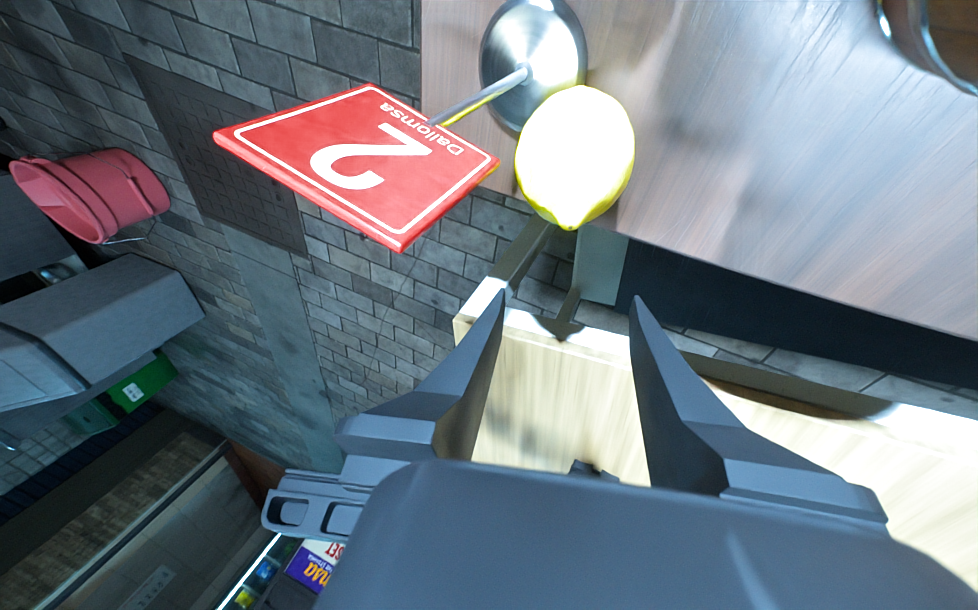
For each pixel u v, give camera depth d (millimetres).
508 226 1214
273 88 1286
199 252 2110
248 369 2842
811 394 337
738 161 233
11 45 1705
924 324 248
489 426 525
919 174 210
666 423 125
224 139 117
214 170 1650
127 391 3177
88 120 1799
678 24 210
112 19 1402
